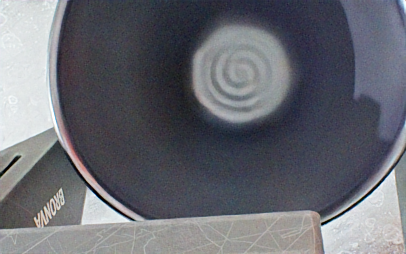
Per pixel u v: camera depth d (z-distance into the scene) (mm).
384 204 271
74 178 129
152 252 73
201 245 72
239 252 71
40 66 265
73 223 126
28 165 107
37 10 259
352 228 275
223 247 72
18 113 272
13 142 275
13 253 76
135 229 76
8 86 269
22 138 275
